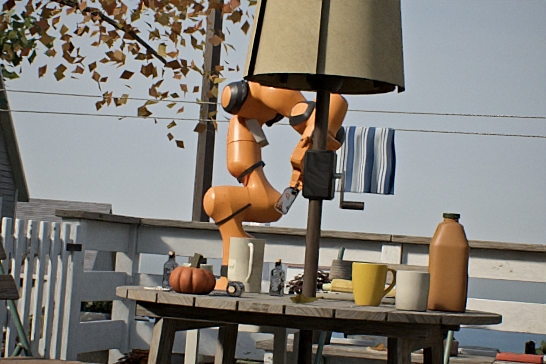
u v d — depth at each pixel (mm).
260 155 4582
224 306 3365
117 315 7142
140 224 7145
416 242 6773
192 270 3589
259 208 4503
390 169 6729
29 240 5892
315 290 3810
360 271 3669
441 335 4011
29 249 5892
